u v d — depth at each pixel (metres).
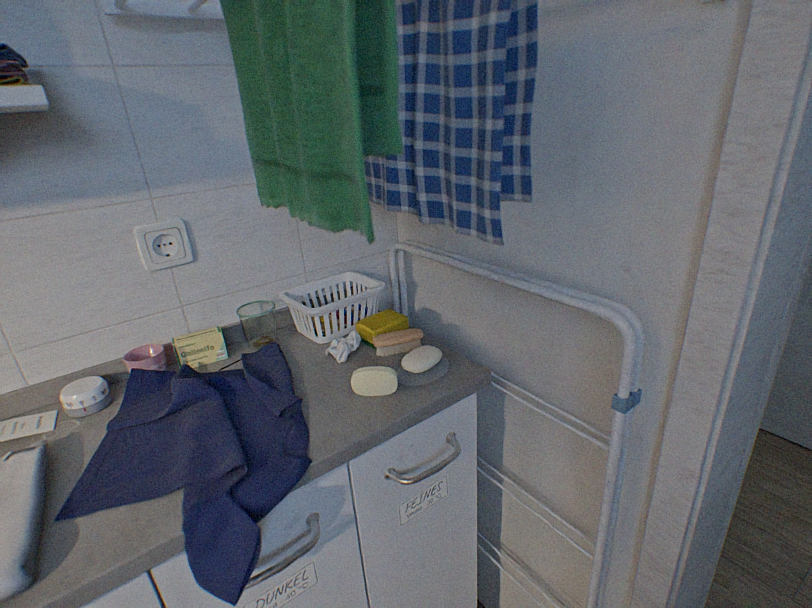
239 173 0.843
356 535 0.712
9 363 0.717
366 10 0.387
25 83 0.537
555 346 0.806
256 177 0.593
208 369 0.829
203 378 0.797
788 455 1.746
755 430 0.754
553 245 0.747
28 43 0.628
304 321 0.945
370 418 0.670
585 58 0.617
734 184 0.510
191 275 0.843
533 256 0.787
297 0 0.397
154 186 0.767
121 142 0.722
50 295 0.724
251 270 0.909
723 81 0.502
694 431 0.631
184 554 0.539
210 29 0.751
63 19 0.642
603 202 0.656
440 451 0.780
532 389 0.884
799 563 1.354
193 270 0.843
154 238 0.779
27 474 0.569
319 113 0.422
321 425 0.662
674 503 0.690
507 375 0.931
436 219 0.644
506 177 0.546
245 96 0.536
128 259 0.775
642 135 0.586
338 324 0.917
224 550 0.522
